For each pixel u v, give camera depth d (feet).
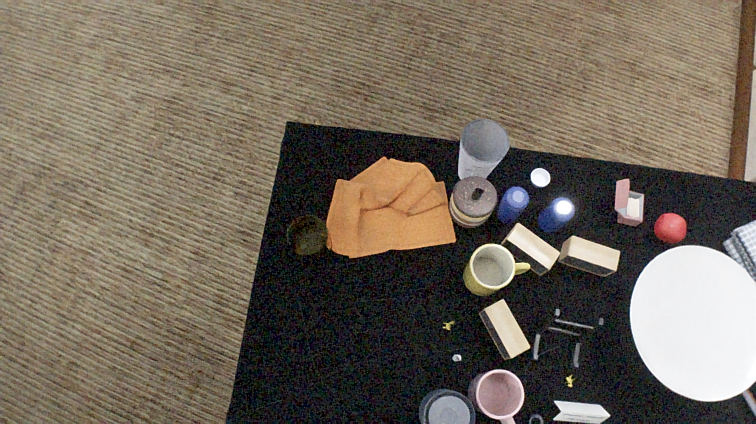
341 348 3.090
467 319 3.143
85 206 5.977
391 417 2.952
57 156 6.204
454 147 3.515
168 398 5.257
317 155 3.495
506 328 2.930
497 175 3.447
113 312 5.557
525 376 3.027
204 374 5.344
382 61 6.604
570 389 2.997
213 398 5.263
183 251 5.790
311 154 3.495
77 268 5.724
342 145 3.519
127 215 5.936
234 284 5.666
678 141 6.226
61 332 5.478
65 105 6.451
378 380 3.027
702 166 6.112
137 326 5.508
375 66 6.579
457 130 6.271
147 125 6.330
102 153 6.209
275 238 3.305
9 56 6.741
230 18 6.866
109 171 6.126
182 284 5.665
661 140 6.230
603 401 2.969
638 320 2.793
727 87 6.499
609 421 2.926
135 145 6.240
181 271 5.714
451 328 3.126
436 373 3.039
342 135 3.544
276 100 6.425
